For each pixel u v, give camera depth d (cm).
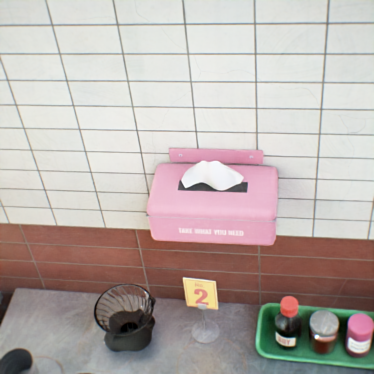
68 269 139.2
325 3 88.1
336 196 113.2
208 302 122.2
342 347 124.3
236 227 104.9
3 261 140.4
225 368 123.6
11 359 123.5
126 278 138.6
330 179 110.6
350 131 102.8
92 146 112.8
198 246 127.9
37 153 115.8
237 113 103.4
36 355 129.3
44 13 95.3
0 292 142.1
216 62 97.2
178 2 91.0
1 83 105.7
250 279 133.0
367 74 95.0
